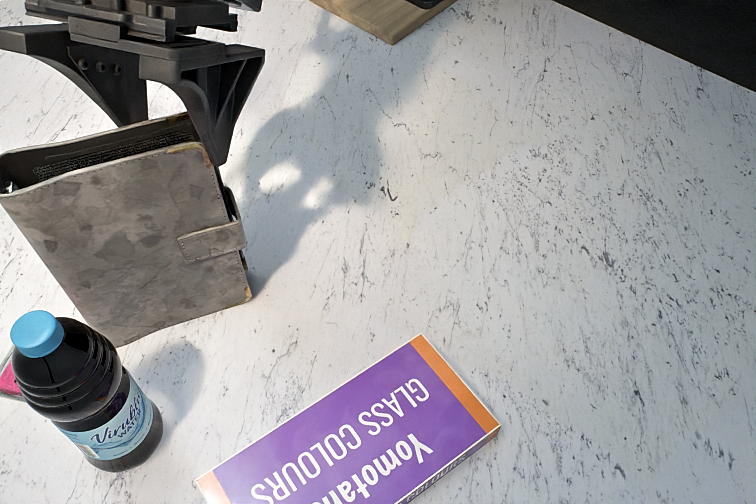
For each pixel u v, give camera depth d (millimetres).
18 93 714
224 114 403
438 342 532
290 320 543
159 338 533
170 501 455
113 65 388
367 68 742
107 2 318
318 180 638
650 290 563
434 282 567
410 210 616
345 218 610
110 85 389
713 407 499
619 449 479
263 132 678
